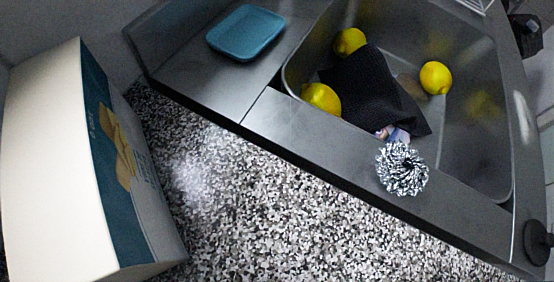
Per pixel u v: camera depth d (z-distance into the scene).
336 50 0.522
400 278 0.191
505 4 1.319
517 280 0.190
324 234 0.205
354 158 0.244
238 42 0.301
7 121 0.100
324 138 0.252
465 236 0.213
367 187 0.230
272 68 0.292
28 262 0.072
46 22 0.137
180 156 0.227
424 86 0.516
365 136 0.258
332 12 0.423
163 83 0.266
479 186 0.308
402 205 0.224
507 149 0.282
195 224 0.199
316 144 0.248
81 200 0.088
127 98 0.252
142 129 0.231
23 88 0.111
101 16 0.181
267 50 0.306
